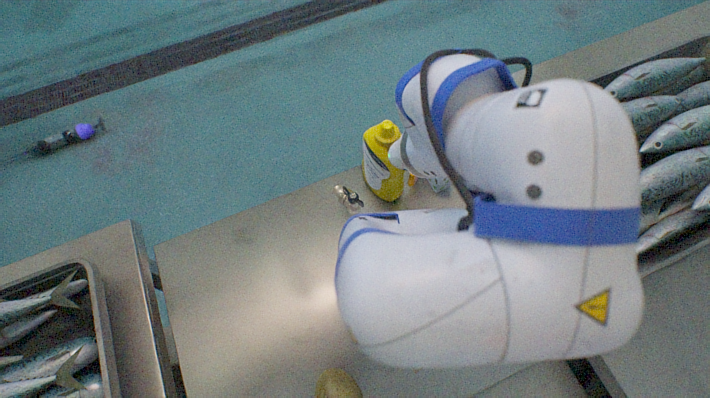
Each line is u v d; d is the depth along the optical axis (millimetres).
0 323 581
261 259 701
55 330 643
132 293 682
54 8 2276
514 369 612
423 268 210
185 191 1725
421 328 201
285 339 641
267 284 681
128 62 2090
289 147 1809
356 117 1873
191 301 672
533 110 205
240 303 668
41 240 1642
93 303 601
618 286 201
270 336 644
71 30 2190
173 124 1885
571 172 194
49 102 1969
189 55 2081
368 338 212
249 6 2232
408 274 209
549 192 199
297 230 723
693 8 946
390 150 542
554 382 696
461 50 374
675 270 671
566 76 863
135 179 1758
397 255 219
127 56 2089
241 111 1907
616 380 602
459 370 614
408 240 230
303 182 1728
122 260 708
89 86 2007
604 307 200
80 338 612
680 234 654
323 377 567
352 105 1905
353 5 2213
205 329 651
